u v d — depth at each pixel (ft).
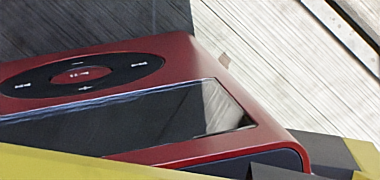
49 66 0.606
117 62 0.589
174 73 0.538
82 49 0.636
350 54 0.674
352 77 0.675
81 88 0.541
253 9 0.652
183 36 0.627
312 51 0.666
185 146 0.415
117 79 0.549
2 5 0.628
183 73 0.535
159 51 0.596
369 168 0.444
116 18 0.641
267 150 0.404
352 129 0.685
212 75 0.521
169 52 0.589
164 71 0.546
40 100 0.526
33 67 0.609
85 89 0.538
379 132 0.688
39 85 0.563
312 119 0.678
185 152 0.407
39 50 0.639
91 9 0.637
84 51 0.629
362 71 0.676
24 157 0.302
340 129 0.683
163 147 0.418
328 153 0.455
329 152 0.456
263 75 0.665
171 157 0.404
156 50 0.600
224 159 0.402
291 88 0.670
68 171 0.298
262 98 0.669
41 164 0.299
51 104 0.515
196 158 0.399
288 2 0.654
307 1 3.163
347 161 0.449
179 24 0.648
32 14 0.632
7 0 0.628
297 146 0.404
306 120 0.678
